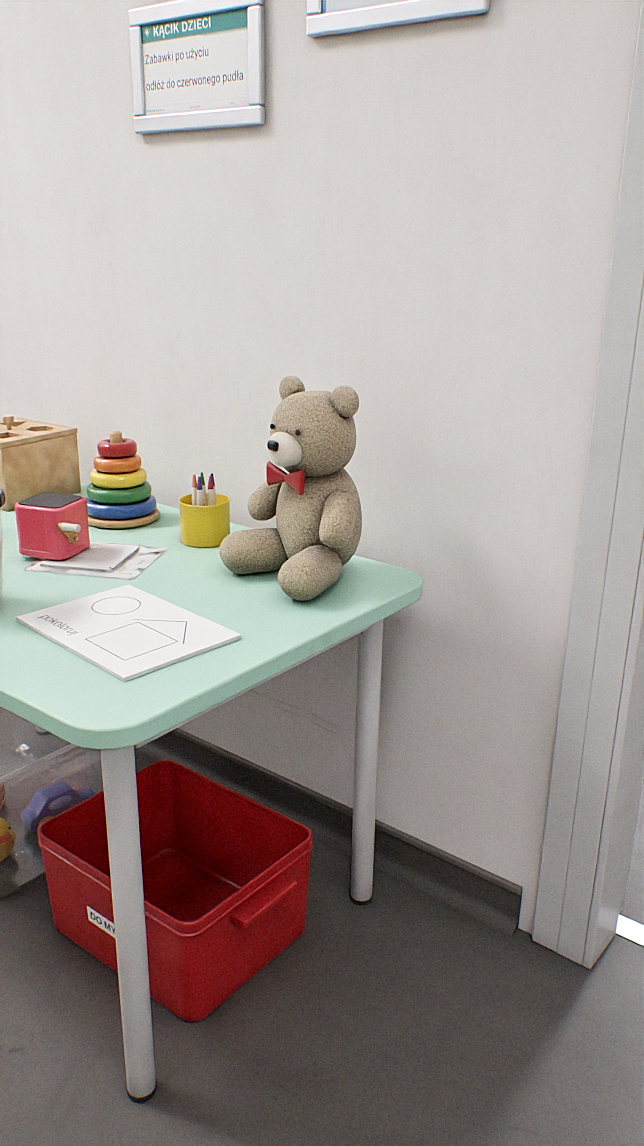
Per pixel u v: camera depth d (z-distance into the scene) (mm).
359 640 1206
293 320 1265
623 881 1260
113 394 1541
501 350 1086
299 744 1486
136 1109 1025
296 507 1128
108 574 1178
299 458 1089
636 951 1264
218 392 1389
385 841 1419
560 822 1197
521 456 1106
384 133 1105
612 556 1055
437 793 1331
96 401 1573
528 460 1102
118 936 957
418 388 1170
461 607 1219
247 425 1370
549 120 981
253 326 1312
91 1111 1022
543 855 1228
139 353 1475
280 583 1084
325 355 1247
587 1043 1118
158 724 843
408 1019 1149
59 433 1485
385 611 1110
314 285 1228
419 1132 1004
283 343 1287
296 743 1490
